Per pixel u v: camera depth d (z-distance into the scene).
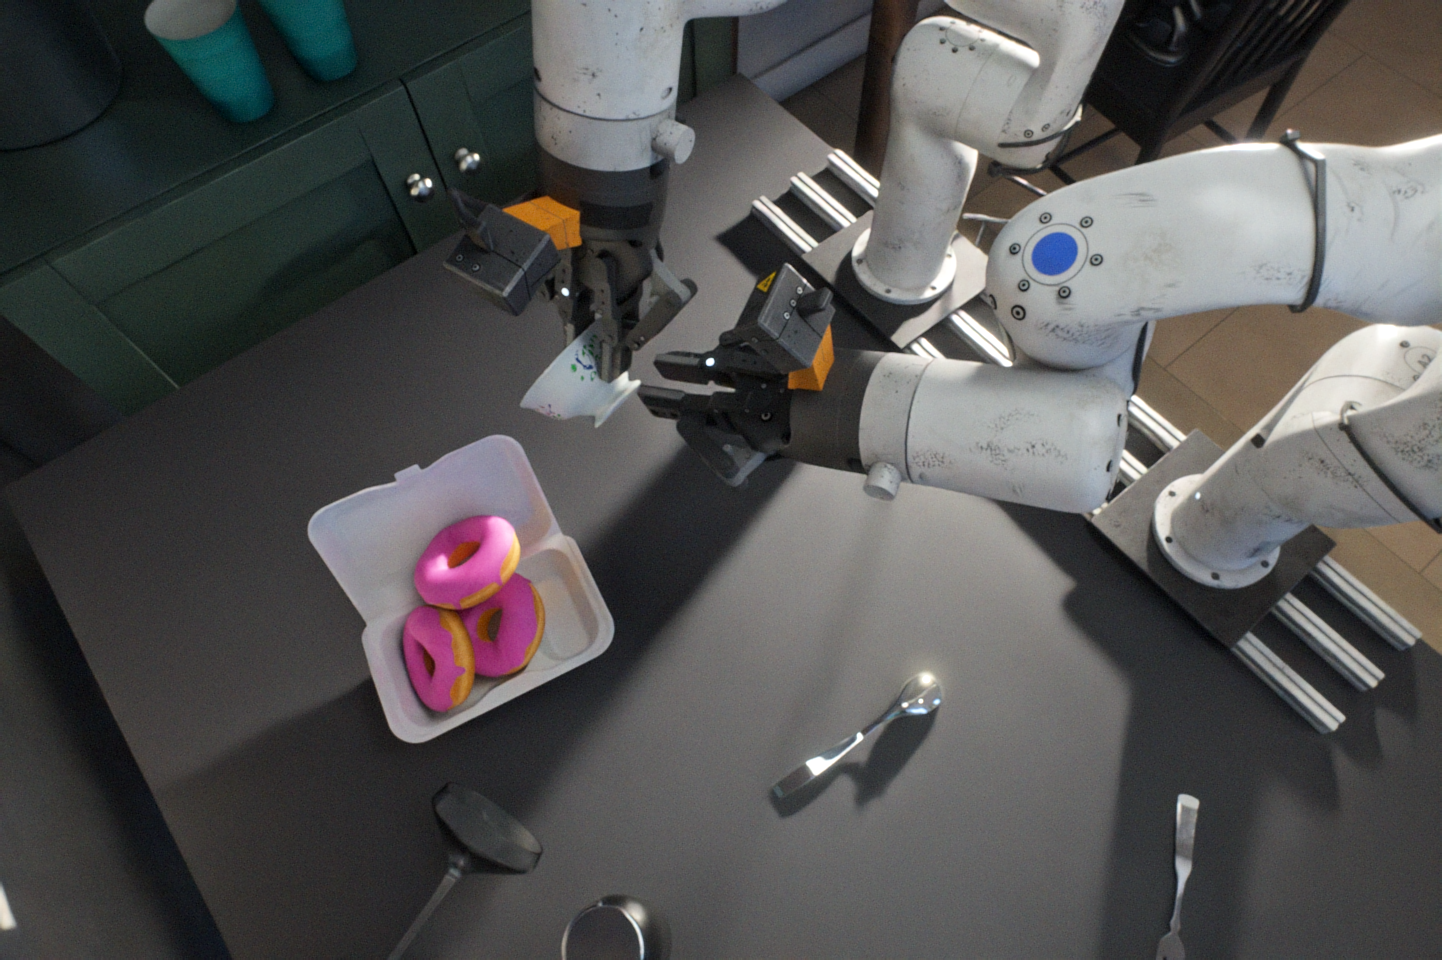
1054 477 0.451
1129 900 0.788
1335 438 0.602
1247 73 1.617
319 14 0.967
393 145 1.089
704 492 0.973
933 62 0.801
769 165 1.193
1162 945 0.769
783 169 1.189
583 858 0.808
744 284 1.102
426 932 0.782
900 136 0.871
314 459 0.997
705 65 1.339
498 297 0.448
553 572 0.925
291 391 1.038
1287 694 0.860
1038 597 0.915
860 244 1.082
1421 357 0.637
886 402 0.491
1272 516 0.780
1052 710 0.863
